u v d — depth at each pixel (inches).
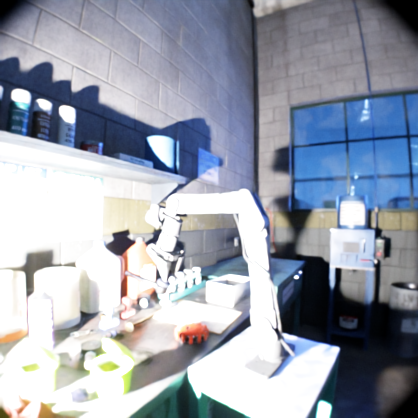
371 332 97.82
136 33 53.96
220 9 91.69
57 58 38.50
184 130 70.85
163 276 31.36
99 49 45.64
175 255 30.87
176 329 30.82
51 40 37.16
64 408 16.90
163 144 51.26
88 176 44.46
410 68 91.80
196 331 30.00
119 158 42.15
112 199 49.35
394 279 94.64
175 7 66.48
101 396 18.79
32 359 19.54
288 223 119.50
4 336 25.49
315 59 114.26
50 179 38.58
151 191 58.77
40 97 36.54
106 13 46.53
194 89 75.39
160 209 31.41
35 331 24.53
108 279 39.67
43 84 36.84
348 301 101.09
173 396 22.47
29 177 35.49
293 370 22.84
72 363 23.09
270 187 124.87
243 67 111.31
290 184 121.32
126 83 52.09
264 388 20.25
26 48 33.79
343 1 105.98
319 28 112.99
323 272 110.12
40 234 36.98
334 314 106.52
